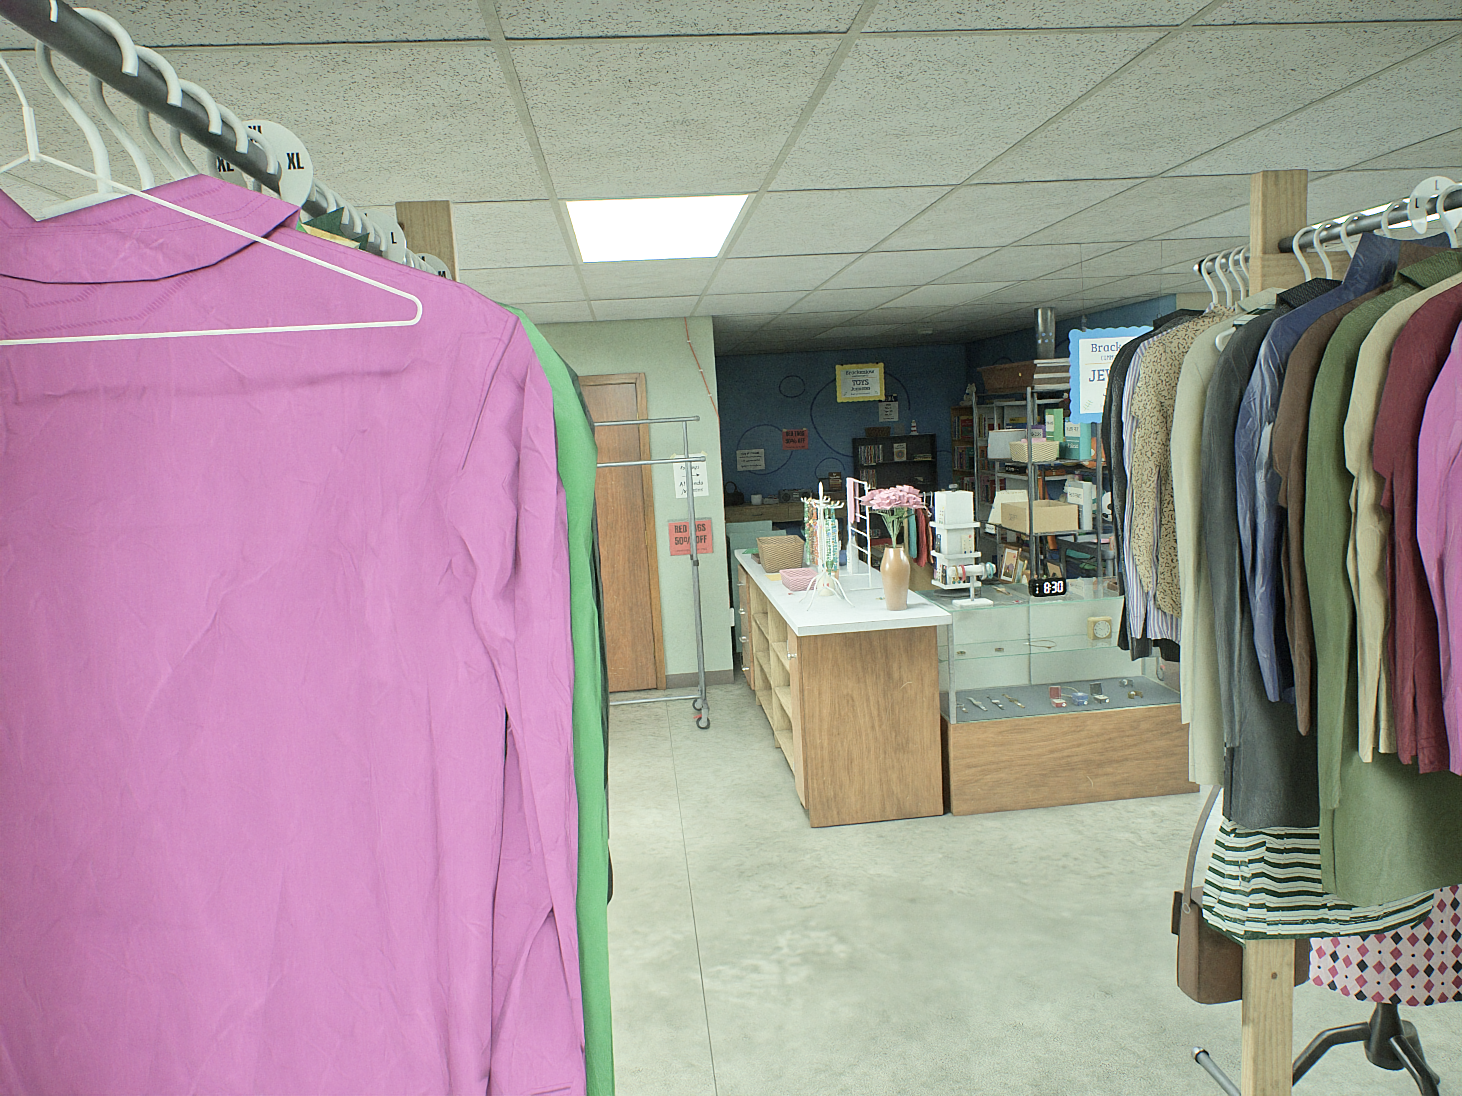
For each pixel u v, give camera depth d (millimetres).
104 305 622
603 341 6410
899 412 11005
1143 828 4156
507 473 659
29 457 639
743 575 6241
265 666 672
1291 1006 2021
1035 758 4391
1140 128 2495
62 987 673
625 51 1778
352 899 695
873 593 4754
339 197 1080
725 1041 2900
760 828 4379
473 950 699
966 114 2286
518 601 672
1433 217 4202
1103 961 3198
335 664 682
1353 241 4755
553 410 667
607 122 2189
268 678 674
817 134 2382
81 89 1810
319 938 694
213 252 624
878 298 6033
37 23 554
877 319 7453
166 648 649
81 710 651
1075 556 7756
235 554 650
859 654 4268
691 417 5908
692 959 3350
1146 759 4447
